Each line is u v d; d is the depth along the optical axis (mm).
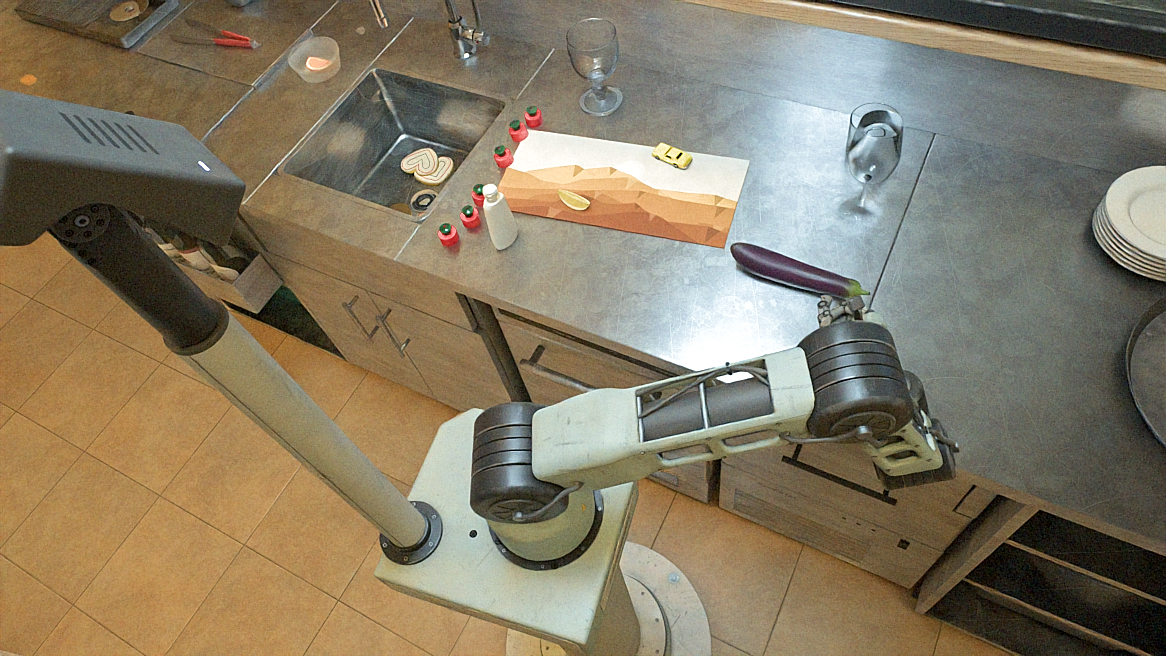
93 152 444
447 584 1009
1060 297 1145
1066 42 1128
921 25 1193
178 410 2322
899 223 1260
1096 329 1109
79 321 2577
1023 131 1273
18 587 2074
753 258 1207
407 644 1853
